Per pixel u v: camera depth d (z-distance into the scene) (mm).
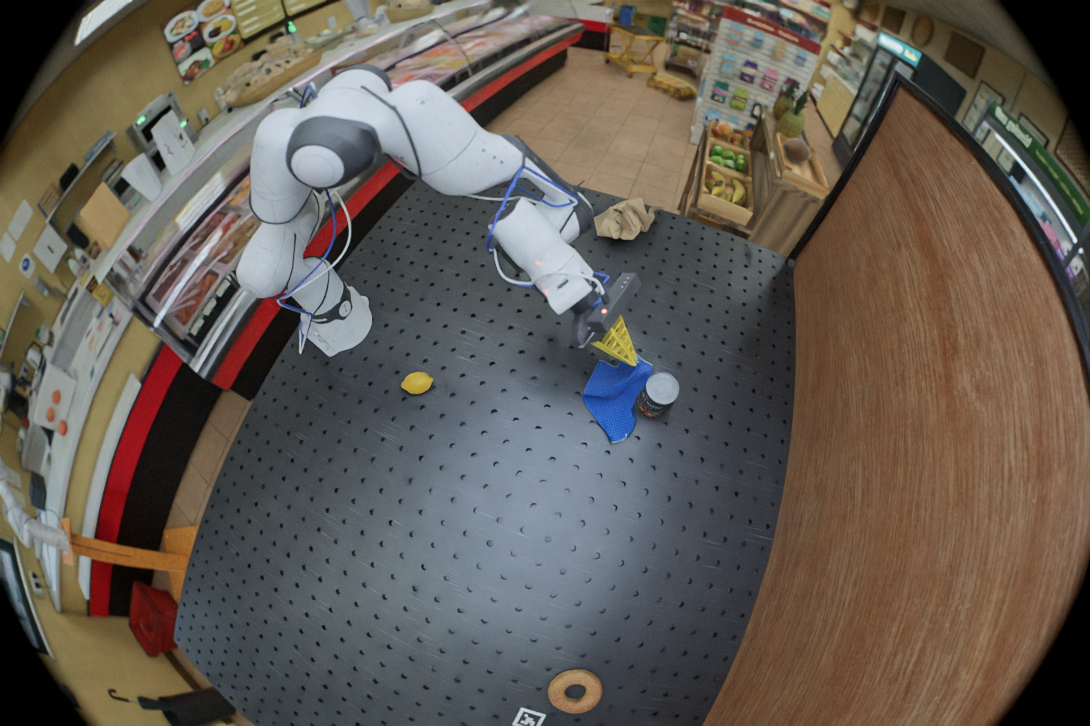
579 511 670
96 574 583
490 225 542
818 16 2830
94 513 646
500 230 531
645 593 591
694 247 981
